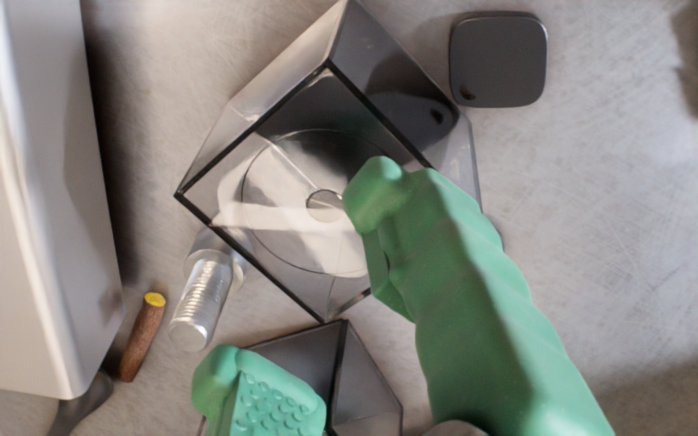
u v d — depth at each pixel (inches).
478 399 3.41
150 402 16.86
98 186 12.43
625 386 14.99
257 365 6.96
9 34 8.86
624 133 11.73
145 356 15.96
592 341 14.36
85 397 16.90
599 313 13.93
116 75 12.11
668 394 15.02
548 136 11.92
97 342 12.96
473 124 11.95
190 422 17.11
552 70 11.26
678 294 13.47
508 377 3.32
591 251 13.12
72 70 10.88
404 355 15.08
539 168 12.28
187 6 11.29
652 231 12.74
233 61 11.76
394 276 5.10
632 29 10.72
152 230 13.91
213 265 12.96
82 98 11.37
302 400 7.07
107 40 11.75
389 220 5.82
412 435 16.51
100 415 17.39
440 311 4.27
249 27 11.40
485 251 4.75
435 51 11.31
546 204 12.67
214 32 11.50
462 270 4.42
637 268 13.23
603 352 14.50
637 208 12.51
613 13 10.62
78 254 11.82
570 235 12.98
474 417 3.40
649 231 12.75
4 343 11.75
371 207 5.96
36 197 10.19
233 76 11.91
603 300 13.74
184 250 14.10
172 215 13.66
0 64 8.91
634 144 11.82
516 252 13.31
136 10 11.41
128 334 15.62
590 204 12.57
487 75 11.12
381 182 5.91
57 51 10.28
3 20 8.69
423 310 4.54
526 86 11.14
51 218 10.68
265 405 6.69
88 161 11.89
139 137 12.76
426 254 4.92
